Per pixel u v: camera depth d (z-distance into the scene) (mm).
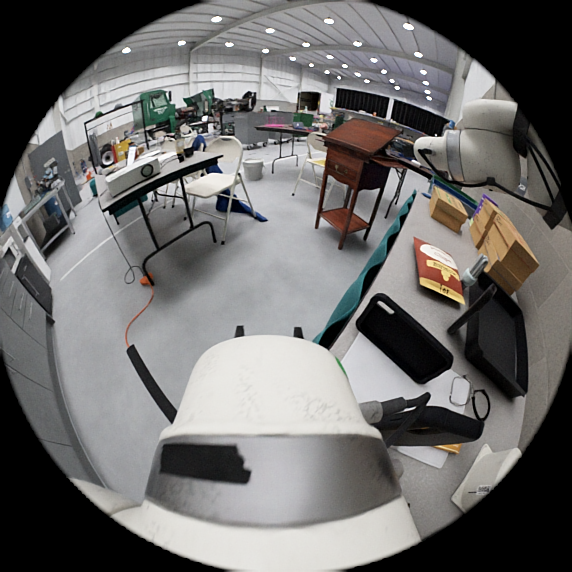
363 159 989
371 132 967
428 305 335
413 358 236
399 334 245
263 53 11355
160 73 7127
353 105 5148
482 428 60
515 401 151
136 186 705
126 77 5060
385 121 4771
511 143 60
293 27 5245
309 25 4715
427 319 313
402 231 506
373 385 237
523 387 142
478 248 523
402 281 374
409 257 429
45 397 314
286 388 56
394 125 4669
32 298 583
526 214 369
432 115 3525
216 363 68
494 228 389
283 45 9174
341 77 19714
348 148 1038
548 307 181
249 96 4217
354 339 288
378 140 921
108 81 4040
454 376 231
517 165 68
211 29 4361
